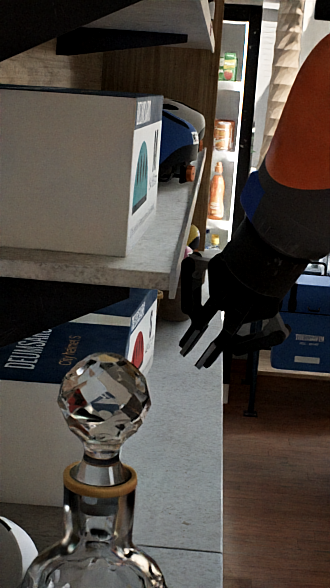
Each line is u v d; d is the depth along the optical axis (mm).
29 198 918
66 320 908
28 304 906
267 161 797
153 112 1052
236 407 3898
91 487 549
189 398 1380
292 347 3593
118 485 555
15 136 905
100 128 897
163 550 923
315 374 3848
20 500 997
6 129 904
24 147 907
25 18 844
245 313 875
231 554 2658
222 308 895
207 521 993
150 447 1185
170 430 1248
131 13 1293
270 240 810
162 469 1120
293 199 775
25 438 980
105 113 893
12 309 908
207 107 2495
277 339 876
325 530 2847
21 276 876
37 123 900
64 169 908
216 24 2444
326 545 2750
